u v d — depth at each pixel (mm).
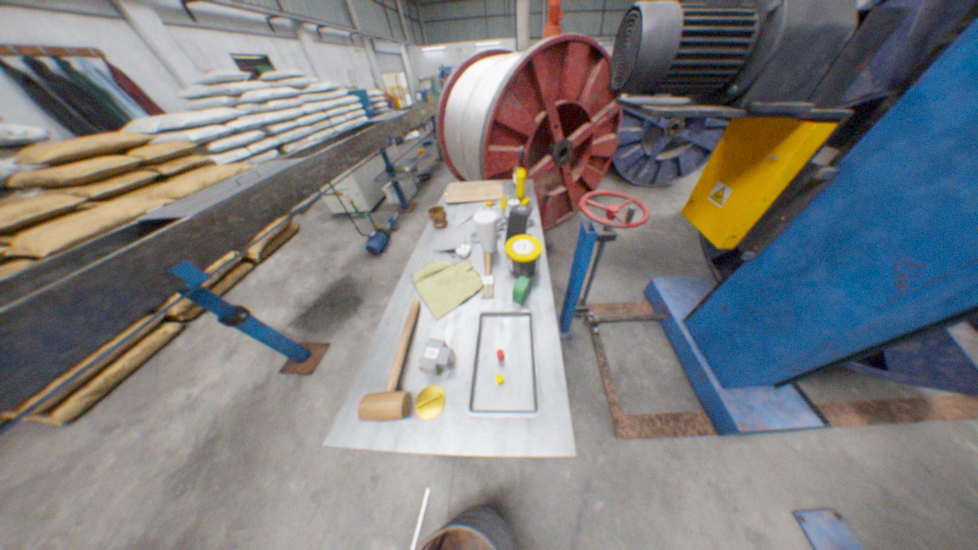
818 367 816
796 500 808
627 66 567
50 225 1163
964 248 405
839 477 843
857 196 560
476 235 941
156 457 1000
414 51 9685
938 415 955
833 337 616
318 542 798
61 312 531
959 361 589
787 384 917
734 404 954
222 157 2271
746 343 893
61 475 944
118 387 1265
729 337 975
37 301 499
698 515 808
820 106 562
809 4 438
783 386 988
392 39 7939
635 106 662
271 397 1215
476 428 438
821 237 642
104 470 959
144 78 2513
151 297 692
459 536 805
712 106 610
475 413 438
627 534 788
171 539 797
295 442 1051
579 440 1029
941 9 611
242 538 803
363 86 6837
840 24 438
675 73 539
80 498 884
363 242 2363
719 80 550
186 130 2130
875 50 473
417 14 11254
